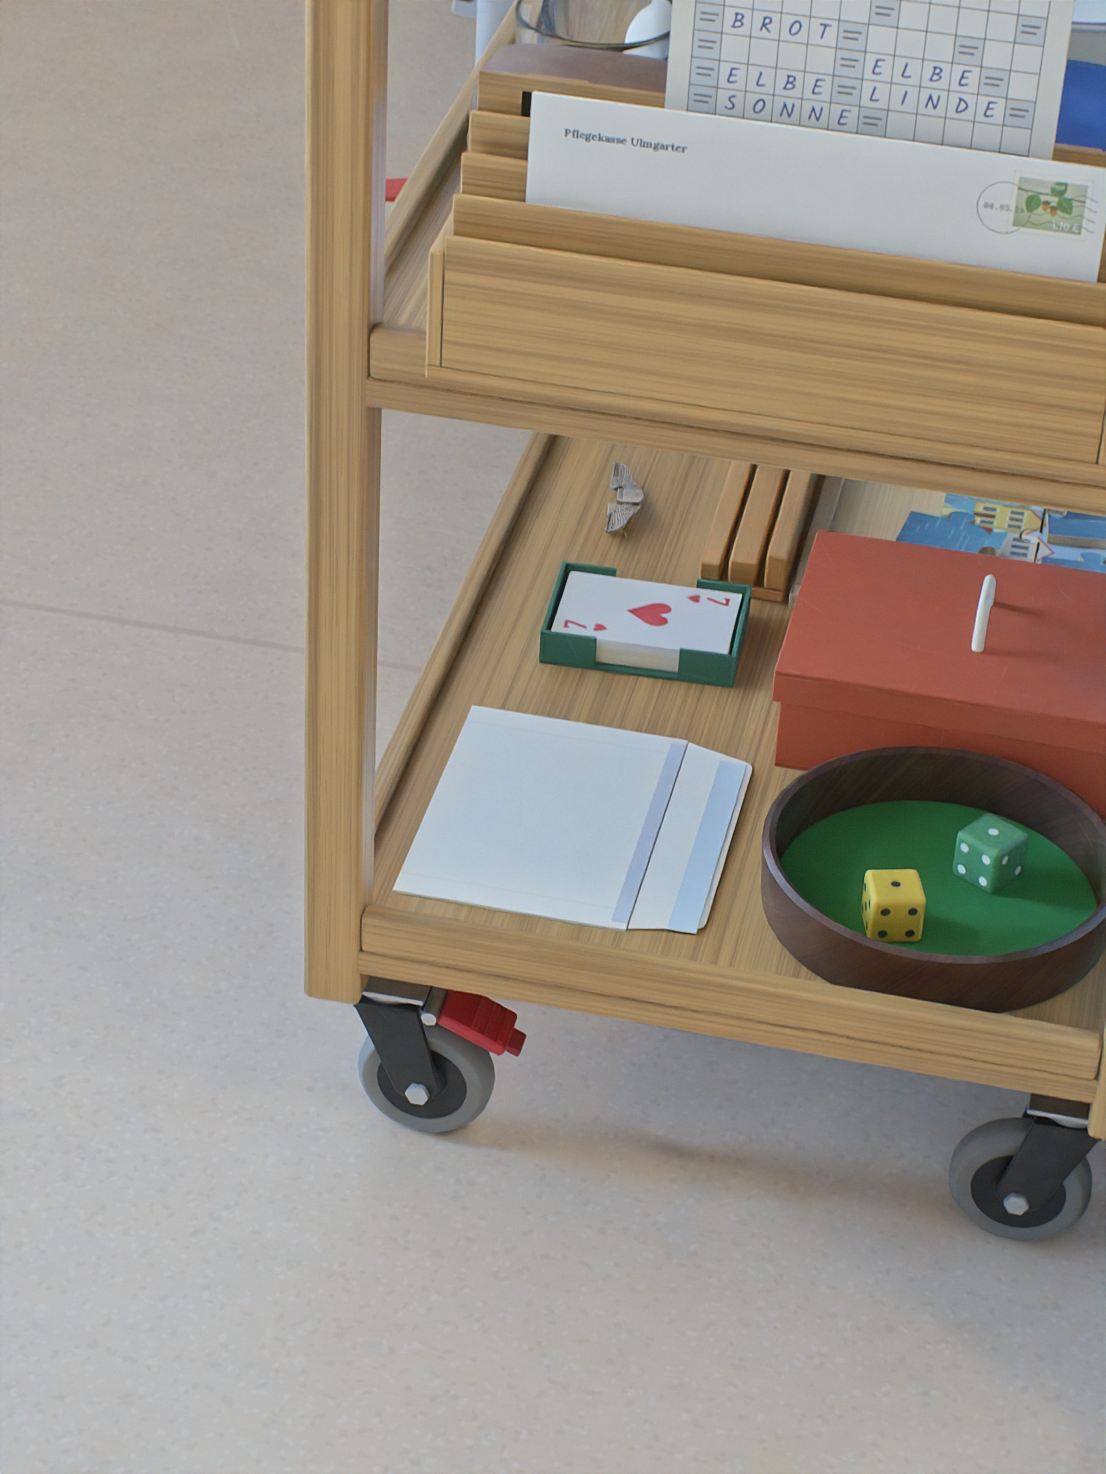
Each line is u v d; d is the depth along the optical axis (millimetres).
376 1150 1634
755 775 1683
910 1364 1531
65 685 1950
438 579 2063
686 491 1910
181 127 2579
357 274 1350
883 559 1743
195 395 2238
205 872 1810
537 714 1719
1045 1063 1500
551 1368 1519
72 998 1718
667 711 1727
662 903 1591
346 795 1502
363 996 1599
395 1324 1537
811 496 1900
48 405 2218
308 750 1492
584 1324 1543
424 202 1503
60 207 2458
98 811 1851
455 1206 1604
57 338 2294
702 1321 1548
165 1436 1475
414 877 1599
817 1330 1546
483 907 1584
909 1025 1505
